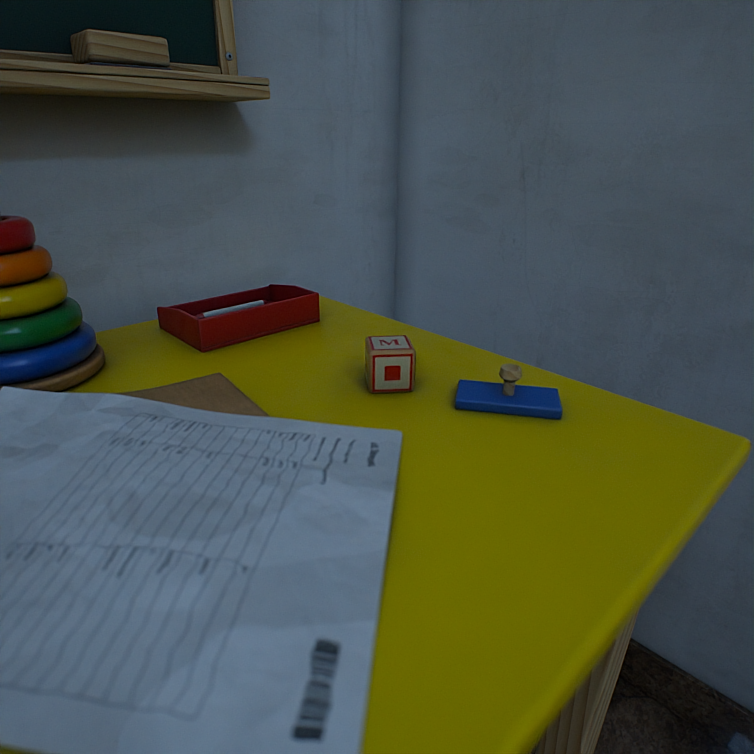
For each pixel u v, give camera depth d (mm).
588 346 636
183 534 238
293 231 686
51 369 381
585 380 651
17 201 472
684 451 327
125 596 208
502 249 685
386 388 393
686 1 470
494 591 224
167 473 280
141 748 162
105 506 255
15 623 198
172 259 588
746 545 565
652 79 508
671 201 527
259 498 270
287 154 645
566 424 357
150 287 580
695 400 563
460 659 195
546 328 671
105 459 290
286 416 363
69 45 452
